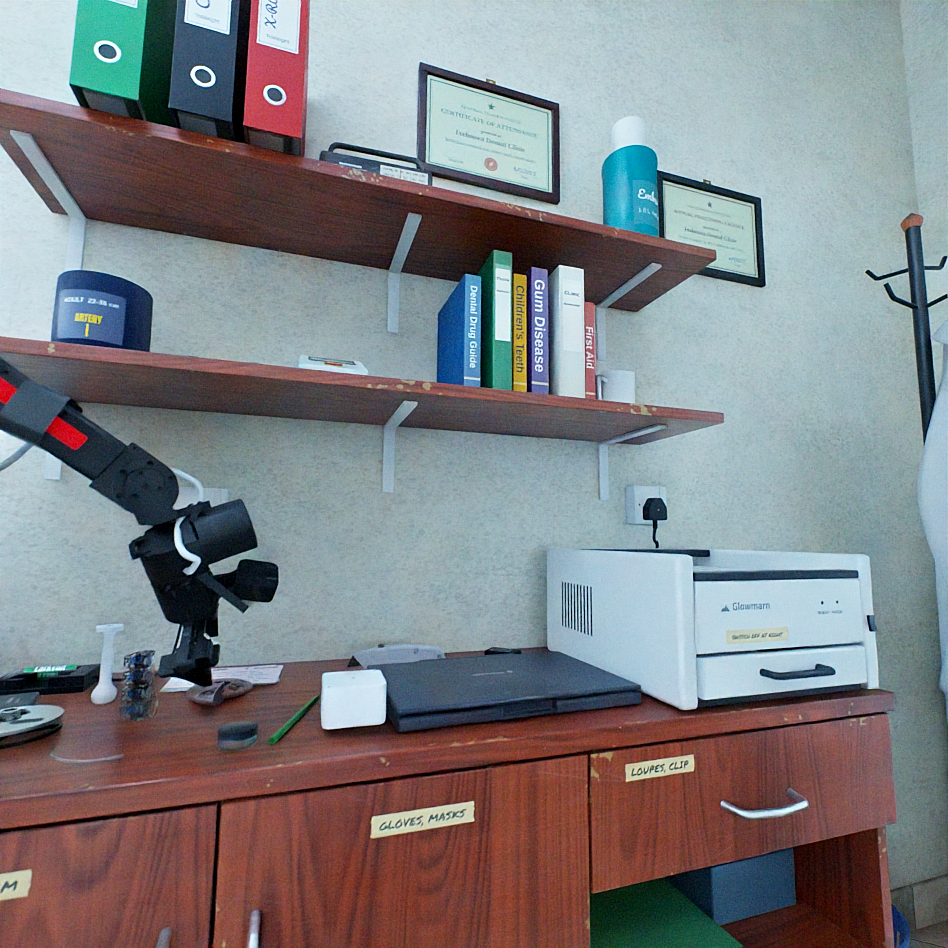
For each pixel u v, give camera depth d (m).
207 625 0.700
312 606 0.948
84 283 0.727
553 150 1.201
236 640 0.903
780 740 0.693
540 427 1.023
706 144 1.375
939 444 1.056
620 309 1.227
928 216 1.601
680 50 1.381
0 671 0.798
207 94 0.702
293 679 0.801
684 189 1.324
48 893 0.438
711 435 1.278
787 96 1.493
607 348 1.209
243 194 0.828
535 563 1.095
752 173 1.417
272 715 0.640
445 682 0.698
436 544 1.033
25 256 0.865
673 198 1.309
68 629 0.830
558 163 1.201
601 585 0.842
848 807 0.717
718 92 1.409
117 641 0.849
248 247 0.980
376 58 1.103
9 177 0.870
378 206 0.854
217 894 0.476
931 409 1.141
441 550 1.034
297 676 0.819
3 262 0.855
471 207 0.854
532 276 0.928
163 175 0.786
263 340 0.970
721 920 0.799
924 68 1.631
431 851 0.538
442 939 0.533
